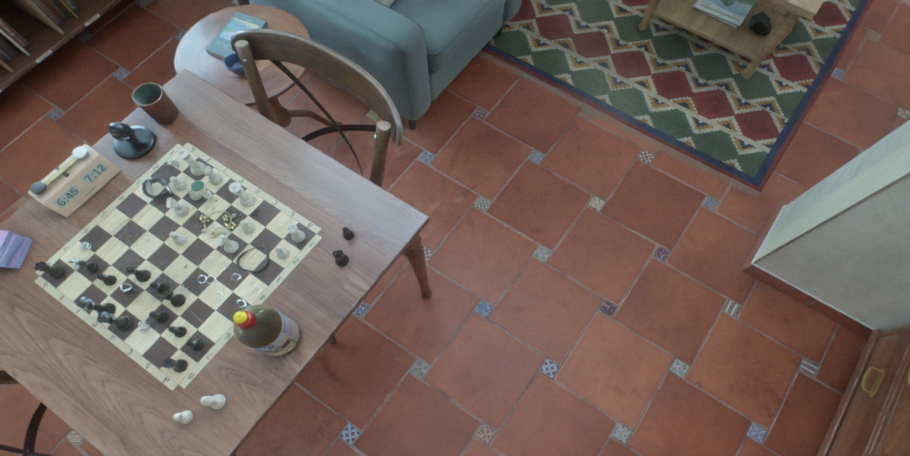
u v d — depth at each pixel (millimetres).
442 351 1851
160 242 1214
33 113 2228
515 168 2134
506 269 1967
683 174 2126
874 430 1491
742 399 1791
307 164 1295
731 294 1933
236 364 1108
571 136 2194
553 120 2224
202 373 1101
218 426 1061
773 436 1746
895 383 1536
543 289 1938
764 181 2110
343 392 1794
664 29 2411
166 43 2379
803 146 2179
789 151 2170
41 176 2112
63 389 1087
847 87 2296
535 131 2203
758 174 2121
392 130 1231
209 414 1070
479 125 2213
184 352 1117
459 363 1833
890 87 2296
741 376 1820
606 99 2260
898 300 1614
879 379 1604
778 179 2119
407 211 1247
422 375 1817
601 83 2293
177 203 1207
